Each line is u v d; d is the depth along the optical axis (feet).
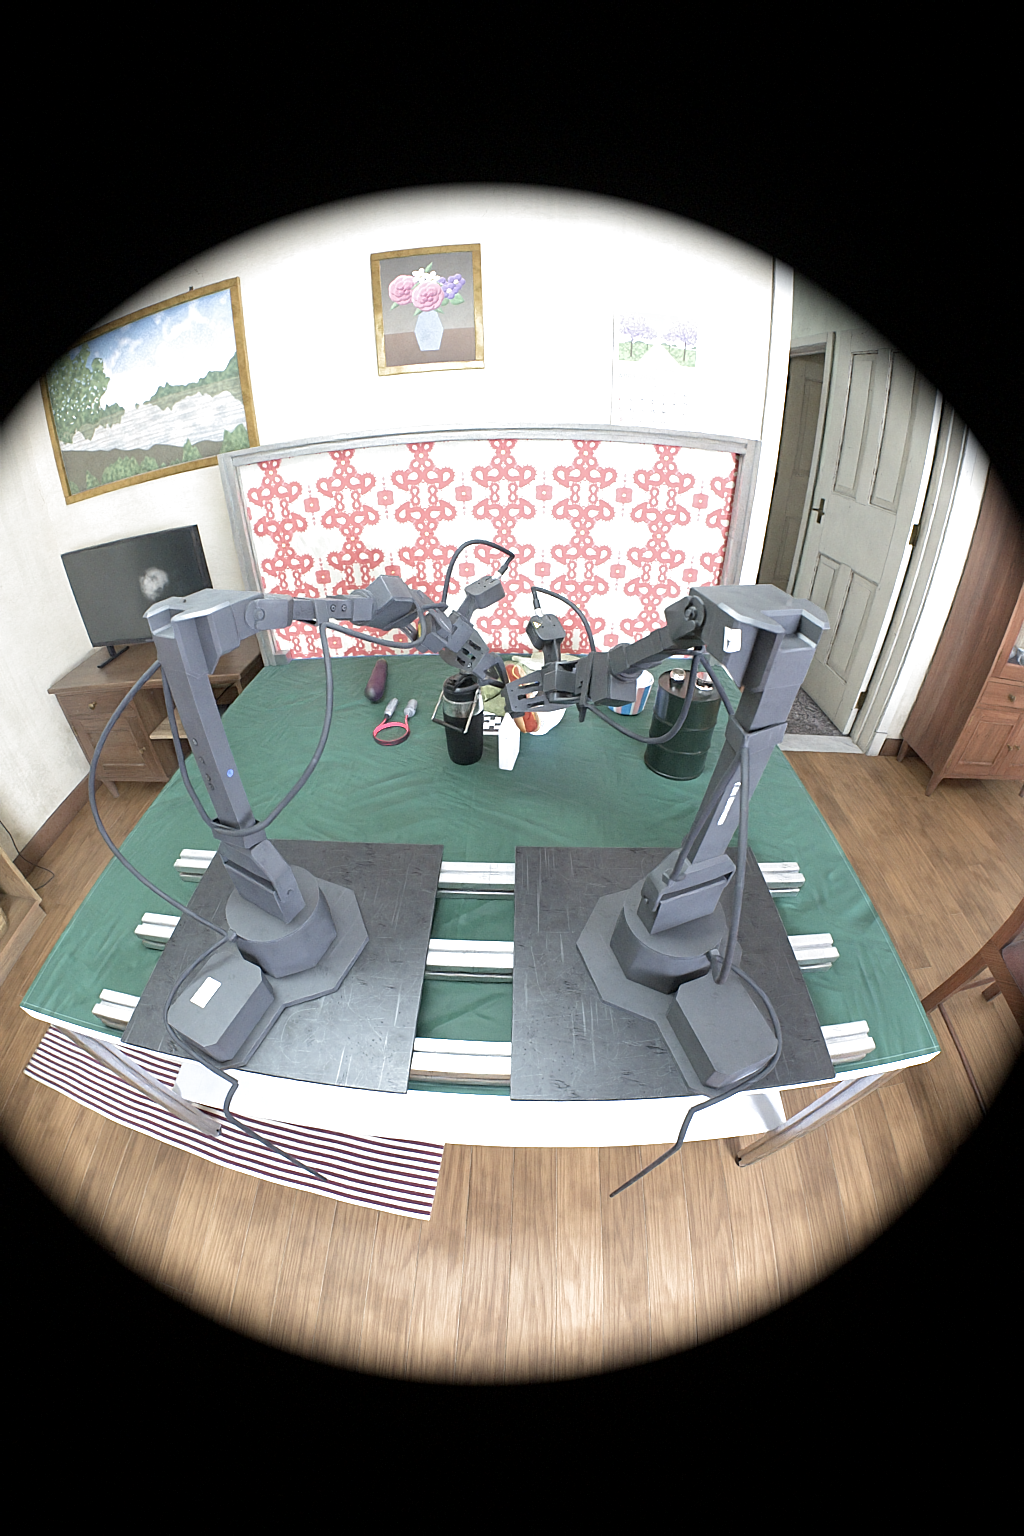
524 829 2.855
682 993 1.681
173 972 1.960
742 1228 2.714
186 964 1.997
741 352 4.114
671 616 1.262
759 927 2.074
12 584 5.060
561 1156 3.326
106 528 5.661
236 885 1.918
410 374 4.600
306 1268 2.627
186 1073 3.124
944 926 4.556
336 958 2.014
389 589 1.903
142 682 1.437
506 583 4.267
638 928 1.811
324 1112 2.984
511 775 3.245
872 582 6.508
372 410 4.861
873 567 6.402
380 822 2.934
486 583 2.337
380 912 2.238
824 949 1.965
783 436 10.048
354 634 1.714
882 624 6.376
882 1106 3.221
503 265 3.792
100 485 5.244
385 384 4.673
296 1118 2.938
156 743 6.235
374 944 2.103
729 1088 1.513
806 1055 1.588
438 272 3.835
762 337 3.959
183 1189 2.979
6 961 4.365
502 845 2.762
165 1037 1.717
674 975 1.754
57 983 2.009
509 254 3.708
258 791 3.195
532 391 4.669
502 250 3.682
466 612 2.380
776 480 10.808
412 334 4.283
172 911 2.413
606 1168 3.225
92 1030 1.845
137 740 6.113
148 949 2.217
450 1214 3.003
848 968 2.006
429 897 2.302
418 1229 2.912
